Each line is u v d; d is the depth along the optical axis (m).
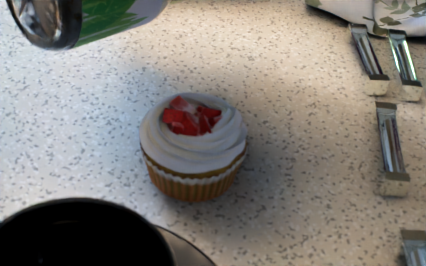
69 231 0.300
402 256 0.370
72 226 0.298
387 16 0.570
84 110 0.453
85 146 0.425
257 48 0.525
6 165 0.407
